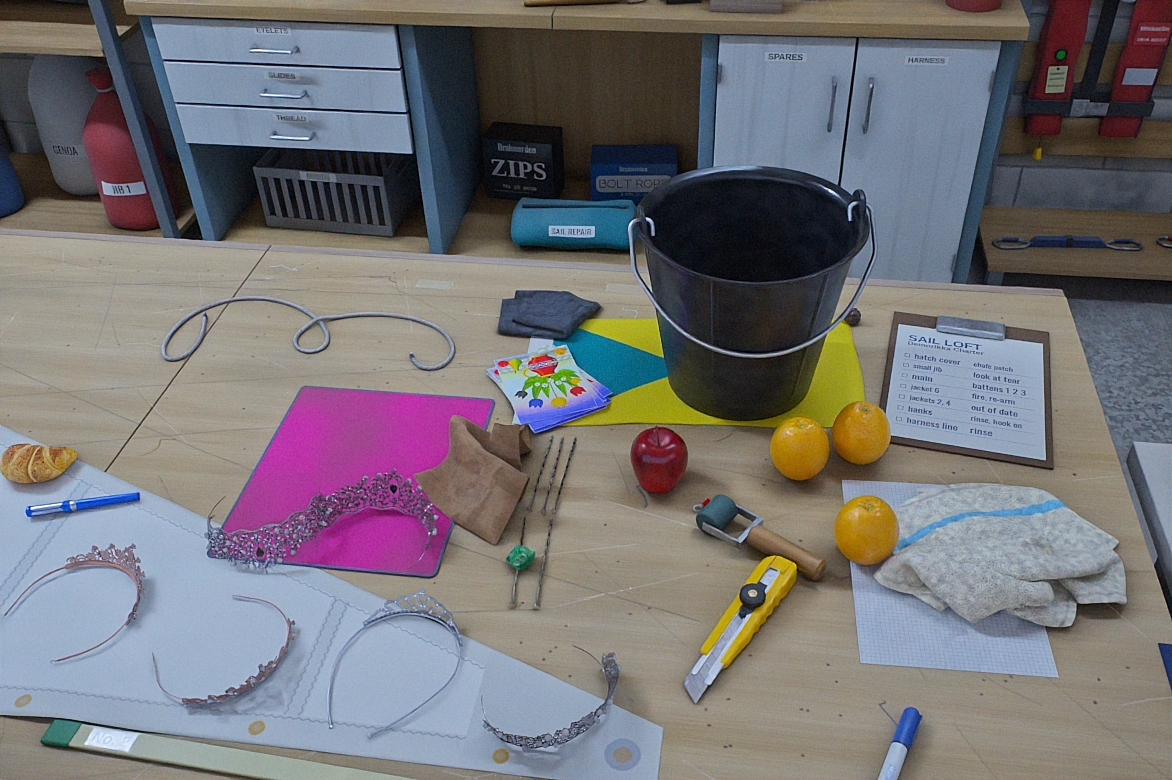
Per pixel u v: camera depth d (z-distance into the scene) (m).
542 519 1.418
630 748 1.153
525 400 1.591
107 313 1.817
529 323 1.726
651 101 3.359
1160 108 3.167
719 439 1.530
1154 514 1.409
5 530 1.430
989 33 2.540
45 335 1.772
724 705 1.191
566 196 3.449
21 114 3.752
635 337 1.723
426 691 1.216
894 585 1.300
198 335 1.761
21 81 3.673
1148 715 1.170
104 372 1.691
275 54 2.852
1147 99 3.082
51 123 3.412
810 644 1.251
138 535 1.415
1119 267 3.078
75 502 1.447
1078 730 1.157
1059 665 1.221
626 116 3.401
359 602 1.318
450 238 3.239
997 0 2.585
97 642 1.283
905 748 1.128
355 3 2.763
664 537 1.387
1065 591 1.293
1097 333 3.043
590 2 2.704
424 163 3.003
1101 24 3.016
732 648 1.232
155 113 3.670
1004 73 2.621
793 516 1.410
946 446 1.500
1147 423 2.746
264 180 3.285
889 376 1.623
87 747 1.168
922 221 2.868
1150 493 1.429
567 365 1.653
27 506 1.440
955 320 1.708
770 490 1.448
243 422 1.588
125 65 2.985
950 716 1.174
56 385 1.669
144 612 1.316
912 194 2.825
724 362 1.476
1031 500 1.385
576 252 3.187
